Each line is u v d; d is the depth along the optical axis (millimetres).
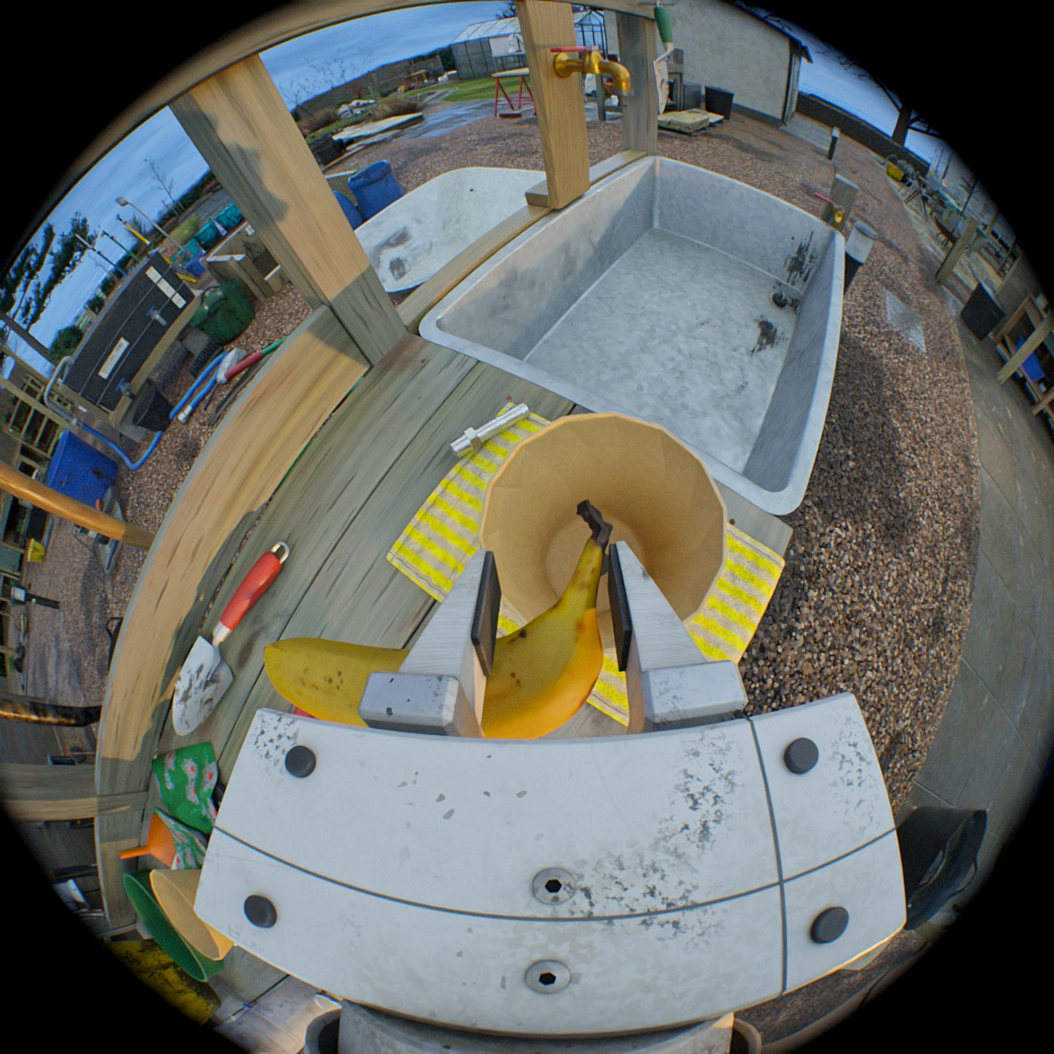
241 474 369
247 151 140
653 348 669
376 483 407
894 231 1574
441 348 448
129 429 1794
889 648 932
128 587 1554
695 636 313
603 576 333
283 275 1991
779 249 613
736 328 661
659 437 242
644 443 254
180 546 327
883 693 890
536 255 538
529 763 51
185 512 317
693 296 699
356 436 429
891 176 2209
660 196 688
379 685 73
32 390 2122
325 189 234
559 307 691
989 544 873
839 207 564
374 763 52
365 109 5861
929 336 1225
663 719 61
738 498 344
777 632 1049
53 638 1727
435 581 362
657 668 70
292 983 194
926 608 924
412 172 2393
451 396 423
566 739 55
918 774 725
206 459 315
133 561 1595
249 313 1922
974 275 1308
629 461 277
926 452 1077
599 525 110
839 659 975
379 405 437
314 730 57
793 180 1849
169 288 1455
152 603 310
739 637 304
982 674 730
